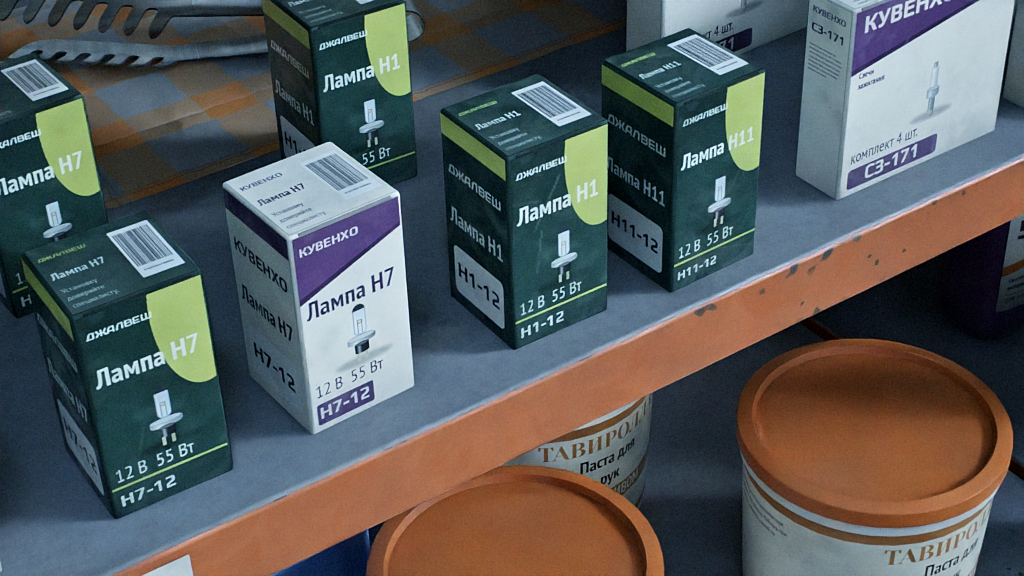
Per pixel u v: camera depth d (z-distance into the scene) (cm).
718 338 71.0
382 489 63.5
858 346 104.2
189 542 59.2
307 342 60.9
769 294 71.6
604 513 93.4
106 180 78.2
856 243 73.5
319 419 63.1
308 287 59.8
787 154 78.5
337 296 60.8
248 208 60.1
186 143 80.6
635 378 69.1
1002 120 80.5
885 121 74.5
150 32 84.4
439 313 69.3
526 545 91.5
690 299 69.6
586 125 63.7
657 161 67.2
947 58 74.9
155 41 89.2
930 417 99.2
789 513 96.0
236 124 82.0
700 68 67.1
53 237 68.9
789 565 98.3
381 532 92.2
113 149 80.3
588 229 66.2
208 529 59.6
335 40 71.7
